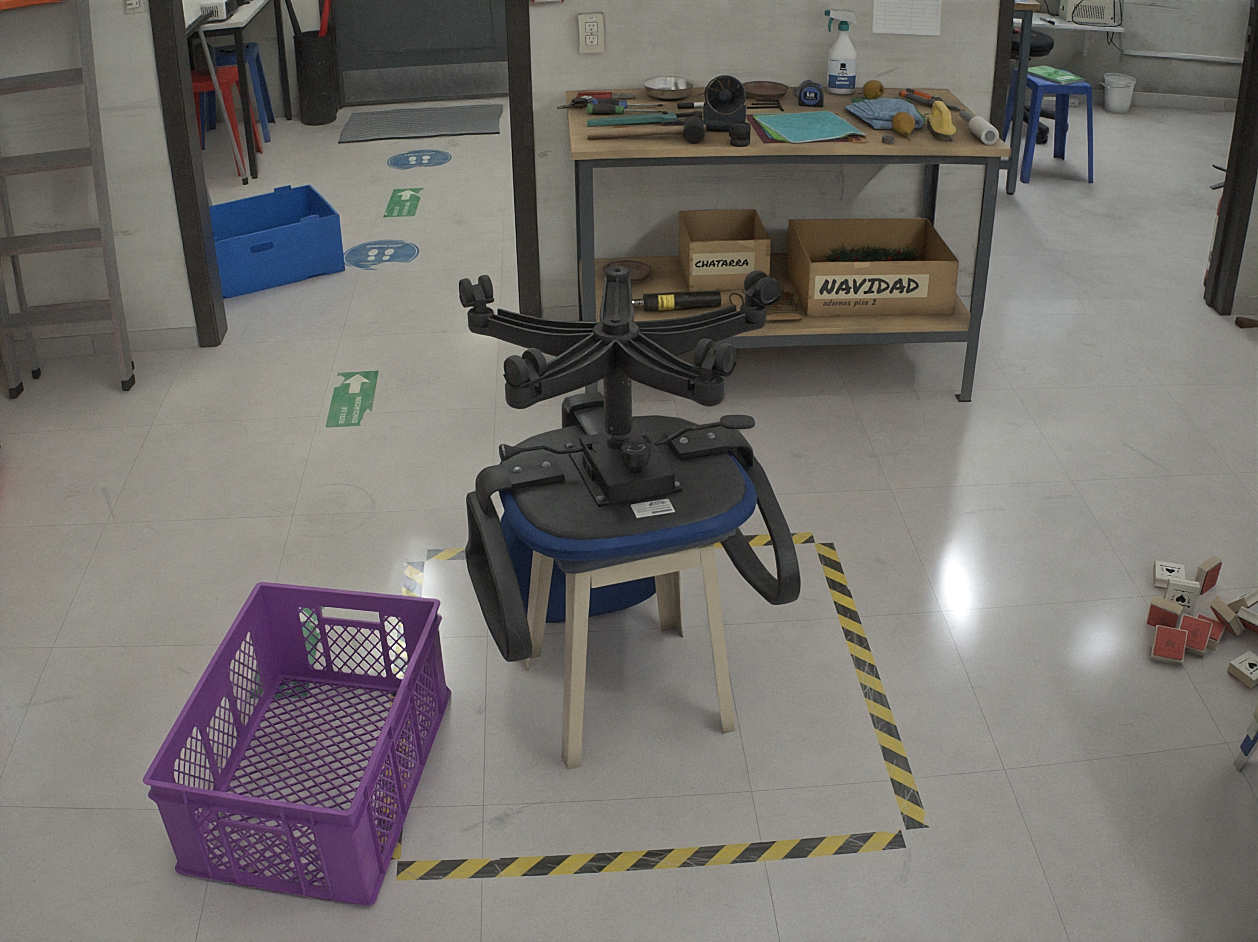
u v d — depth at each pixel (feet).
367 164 18.629
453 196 17.313
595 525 7.418
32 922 7.091
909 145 10.837
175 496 11.112
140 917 7.185
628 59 12.253
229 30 17.076
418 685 8.173
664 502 7.606
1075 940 6.954
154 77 11.977
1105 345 13.387
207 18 16.353
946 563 10.131
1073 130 20.131
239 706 8.816
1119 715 8.563
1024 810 7.865
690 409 12.255
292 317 14.169
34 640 9.401
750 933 7.147
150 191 12.630
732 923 7.214
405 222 16.533
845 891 7.386
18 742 8.436
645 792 8.128
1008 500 10.875
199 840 7.258
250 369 13.131
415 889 7.451
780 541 7.891
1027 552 10.229
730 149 10.740
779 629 9.490
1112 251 15.660
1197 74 21.358
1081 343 13.421
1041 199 17.218
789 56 12.313
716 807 8.004
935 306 12.051
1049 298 14.397
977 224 13.396
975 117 11.080
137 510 10.930
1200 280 14.950
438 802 8.064
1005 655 9.162
